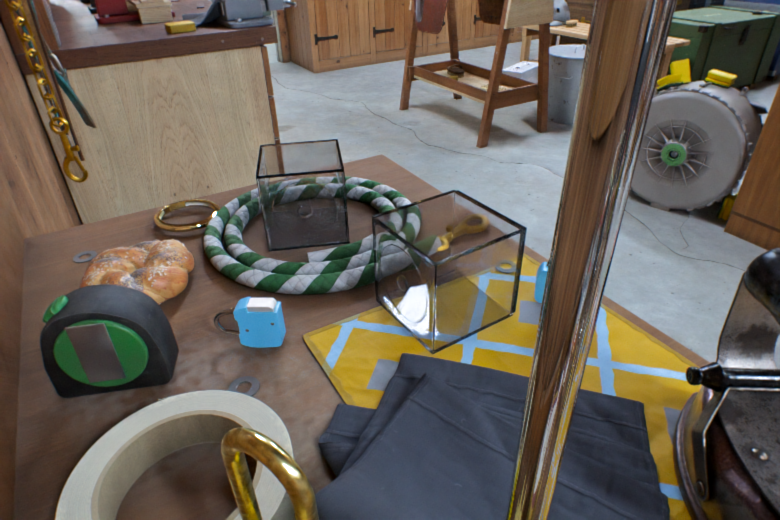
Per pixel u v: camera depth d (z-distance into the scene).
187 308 0.416
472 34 5.413
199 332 0.391
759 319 0.264
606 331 0.380
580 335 0.074
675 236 2.187
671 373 0.343
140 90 1.385
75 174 1.400
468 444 0.288
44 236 0.521
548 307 0.075
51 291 0.441
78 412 0.329
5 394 0.317
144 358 0.327
